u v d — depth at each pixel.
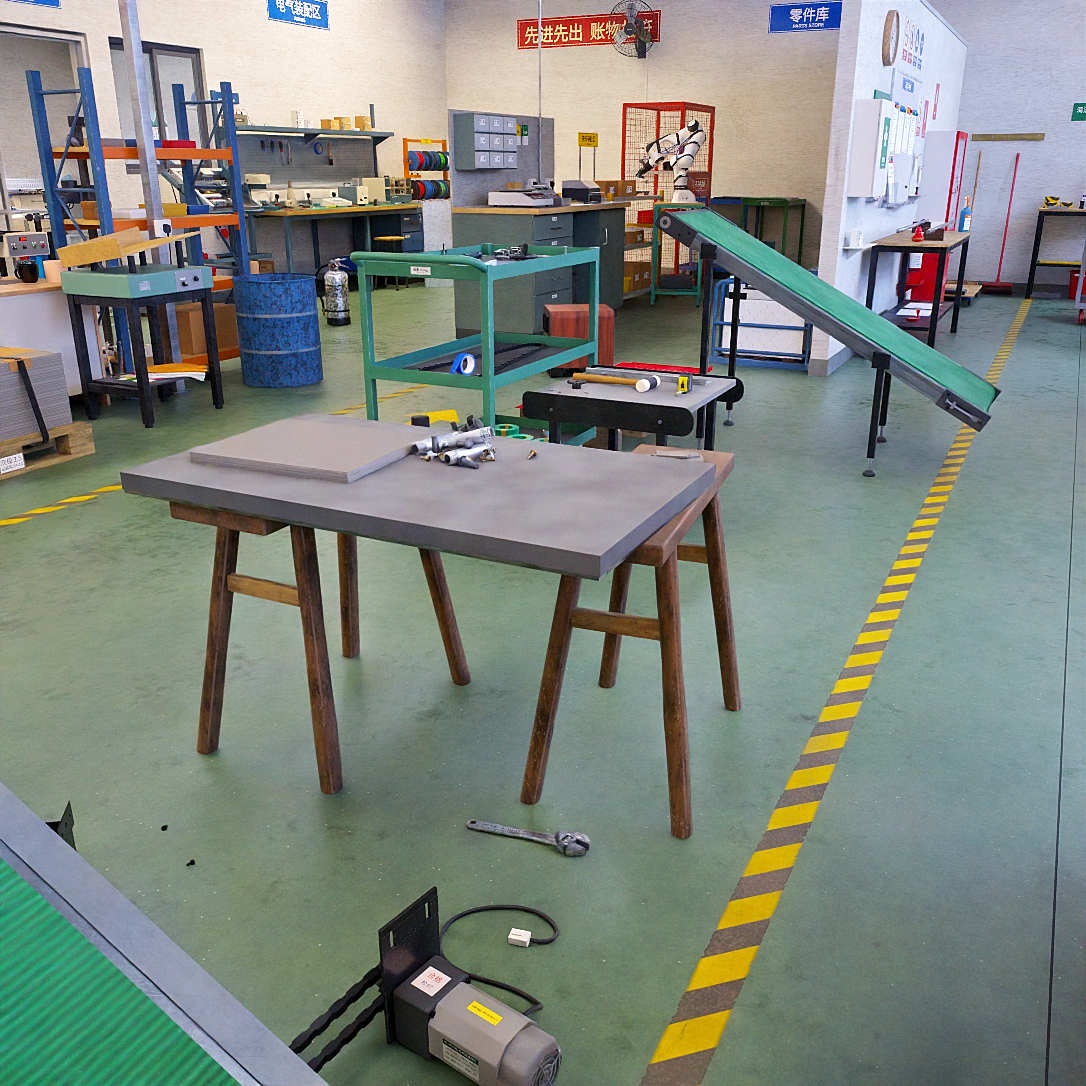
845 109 5.471
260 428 2.125
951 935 1.627
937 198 8.134
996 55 9.381
